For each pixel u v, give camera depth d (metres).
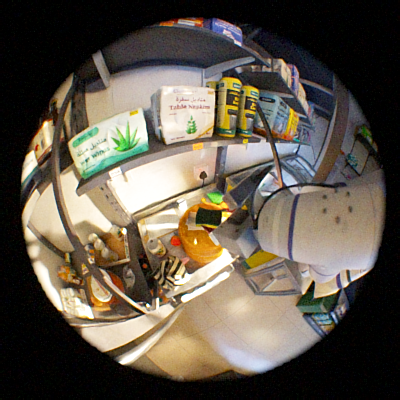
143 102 0.267
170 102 0.159
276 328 0.387
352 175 0.570
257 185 0.129
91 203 0.370
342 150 0.652
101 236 0.467
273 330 0.379
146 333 0.398
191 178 0.700
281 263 0.487
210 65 0.213
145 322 0.116
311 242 0.065
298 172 1.059
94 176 0.147
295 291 0.344
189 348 0.323
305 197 0.090
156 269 0.393
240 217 0.189
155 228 0.548
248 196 0.149
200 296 0.869
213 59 0.158
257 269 0.959
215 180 0.800
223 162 0.683
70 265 0.238
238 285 0.949
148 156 0.194
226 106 0.224
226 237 0.176
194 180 0.726
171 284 0.307
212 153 0.656
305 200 0.087
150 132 0.379
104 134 0.121
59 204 0.073
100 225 0.473
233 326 0.566
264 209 0.142
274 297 0.753
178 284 0.312
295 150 1.591
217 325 0.595
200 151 0.594
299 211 0.087
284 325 0.375
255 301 0.772
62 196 0.082
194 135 0.247
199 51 0.103
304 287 0.305
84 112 0.114
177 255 0.459
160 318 0.182
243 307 0.740
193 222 0.368
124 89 0.176
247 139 0.317
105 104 0.171
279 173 0.371
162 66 0.170
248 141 0.326
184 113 0.192
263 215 0.138
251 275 0.866
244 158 0.872
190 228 0.364
